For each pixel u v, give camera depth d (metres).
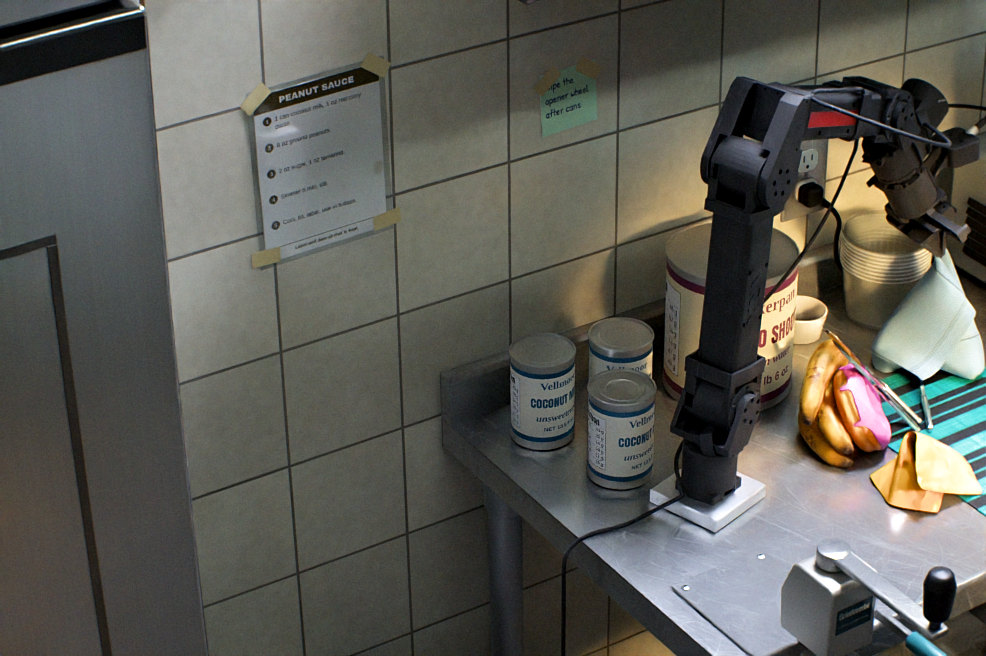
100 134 1.288
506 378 2.558
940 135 2.381
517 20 2.372
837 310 2.774
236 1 2.163
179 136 2.195
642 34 2.480
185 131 2.196
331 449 2.490
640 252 2.627
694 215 2.651
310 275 2.366
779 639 2.187
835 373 2.522
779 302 2.503
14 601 1.400
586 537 2.345
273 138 2.259
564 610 2.371
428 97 2.351
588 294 2.609
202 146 2.216
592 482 2.439
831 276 2.799
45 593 1.412
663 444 2.506
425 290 2.466
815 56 2.649
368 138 2.328
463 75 2.364
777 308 2.505
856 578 2.059
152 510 1.433
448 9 2.314
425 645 2.713
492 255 2.499
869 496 2.414
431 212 2.422
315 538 2.534
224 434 2.393
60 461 1.374
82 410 1.367
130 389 1.381
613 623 2.894
